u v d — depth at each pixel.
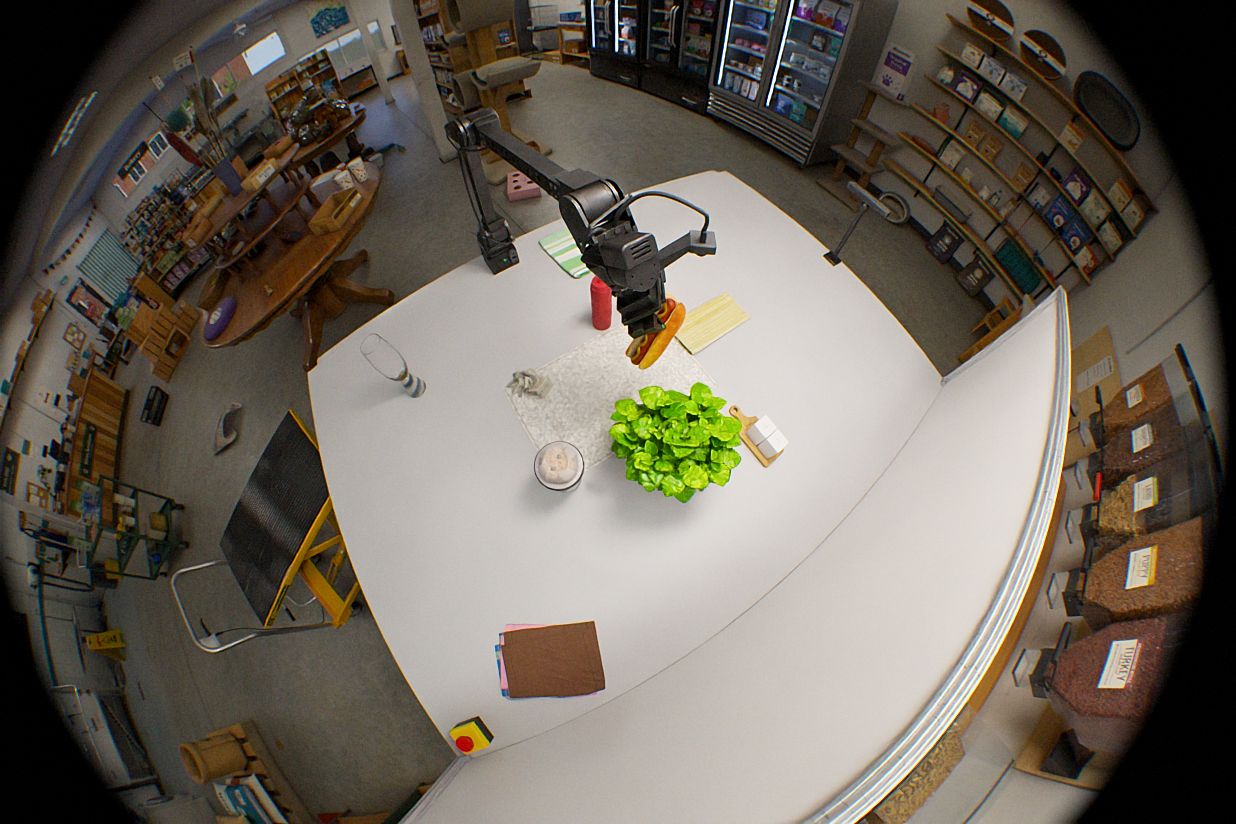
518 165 0.466
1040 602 0.401
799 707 0.271
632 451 0.634
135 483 1.428
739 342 0.916
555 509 0.761
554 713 0.581
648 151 2.582
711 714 0.366
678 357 0.895
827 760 0.168
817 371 0.880
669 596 0.683
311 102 1.805
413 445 0.823
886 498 0.617
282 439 0.940
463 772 0.454
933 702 0.129
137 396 1.886
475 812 0.291
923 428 0.749
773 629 0.502
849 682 0.251
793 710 0.272
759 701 0.332
